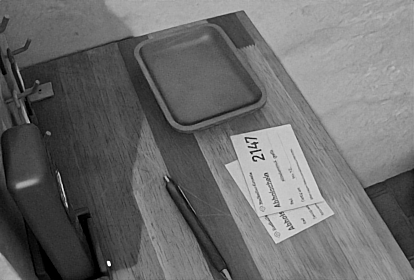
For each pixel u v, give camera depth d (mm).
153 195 529
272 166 549
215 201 525
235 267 479
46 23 725
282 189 531
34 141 283
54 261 334
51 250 321
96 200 524
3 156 278
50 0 688
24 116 453
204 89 617
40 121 590
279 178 540
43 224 296
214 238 498
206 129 583
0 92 422
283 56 1008
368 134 1392
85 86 625
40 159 276
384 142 1466
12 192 267
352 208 518
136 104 606
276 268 478
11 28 705
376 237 497
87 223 398
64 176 542
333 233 501
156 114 596
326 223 508
